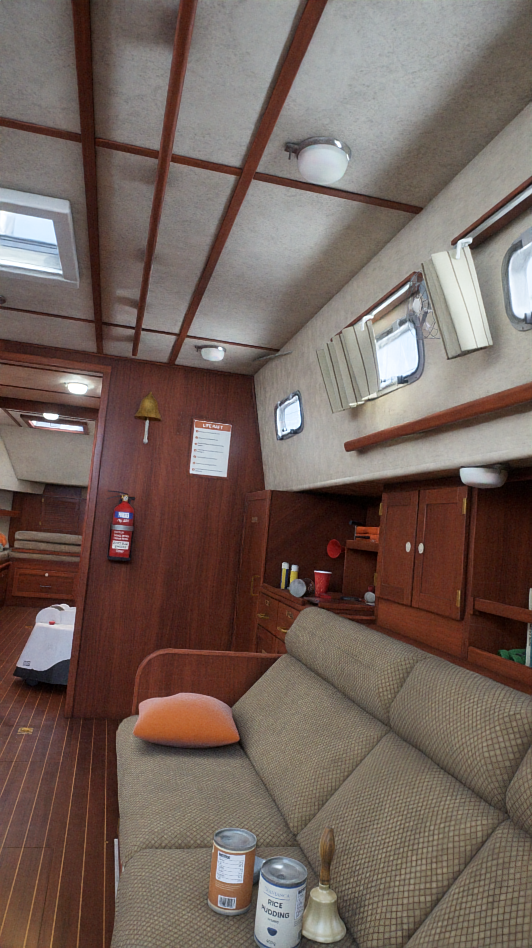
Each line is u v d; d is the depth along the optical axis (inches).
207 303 103.76
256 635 121.67
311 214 72.06
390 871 43.14
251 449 148.16
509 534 72.98
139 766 68.74
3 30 48.64
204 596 143.63
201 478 145.17
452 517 76.12
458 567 73.25
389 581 90.90
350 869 46.05
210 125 57.80
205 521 144.75
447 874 40.43
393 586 89.33
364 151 59.54
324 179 60.68
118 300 106.24
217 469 145.81
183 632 142.11
